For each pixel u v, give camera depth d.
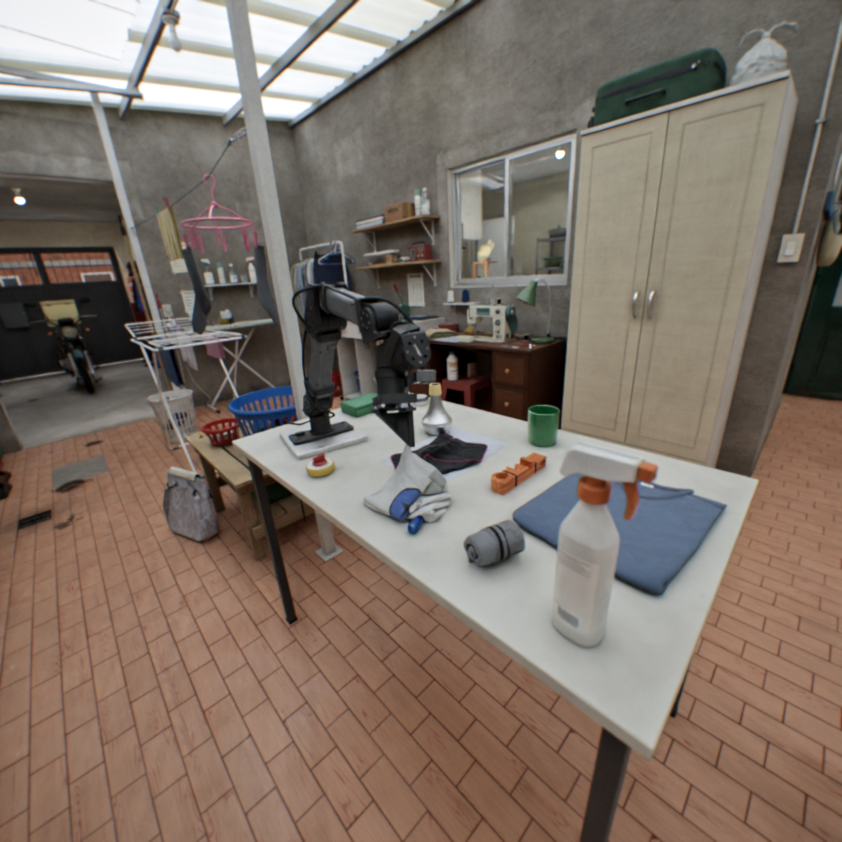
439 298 3.396
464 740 1.044
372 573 1.672
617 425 2.156
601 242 1.946
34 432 3.738
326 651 1.326
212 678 1.252
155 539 1.986
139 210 3.509
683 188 1.645
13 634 1.452
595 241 1.965
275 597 1.571
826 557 1.586
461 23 2.541
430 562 0.637
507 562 0.626
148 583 1.684
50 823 0.907
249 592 1.605
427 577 0.605
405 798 0.930
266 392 1.976
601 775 0.466
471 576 0.602
